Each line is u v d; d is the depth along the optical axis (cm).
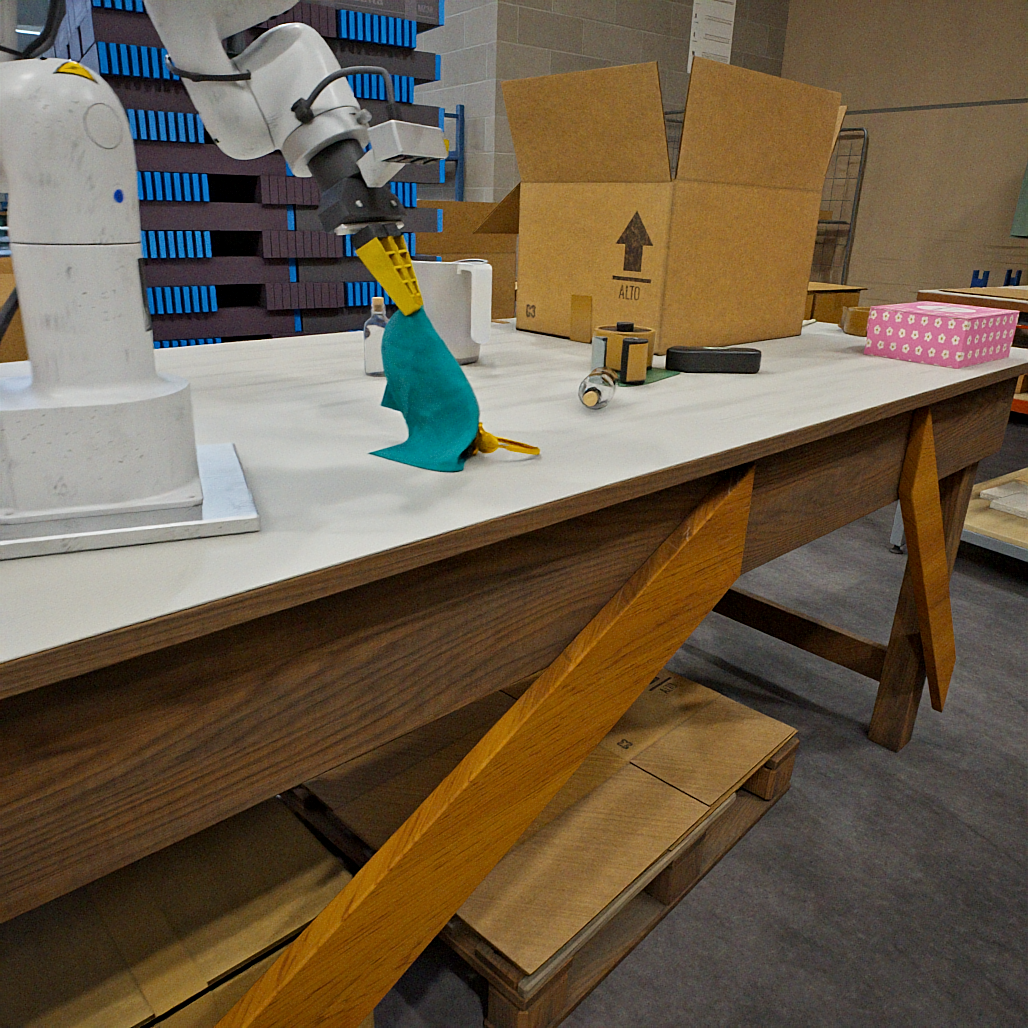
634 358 104.9
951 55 506.6
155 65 160.5
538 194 141.1
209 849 89.6
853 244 583.8
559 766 78.2
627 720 157.1
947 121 516.1
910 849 147.6
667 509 82.5
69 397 53.4
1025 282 496.6
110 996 72.5
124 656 43.7
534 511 62.8
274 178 179.2
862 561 272.9
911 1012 116.7
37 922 79.6
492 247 285.9
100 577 48.5
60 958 75.9
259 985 61.8
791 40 593.2
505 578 68.8
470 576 65.8
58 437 52.2
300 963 62.2
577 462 73.7
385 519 58.9
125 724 49.1
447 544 57.6
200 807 54.5
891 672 171.4
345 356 121.7
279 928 80.2
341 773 139.5
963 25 497.6
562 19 486.6
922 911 134.2
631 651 81.1
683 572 83.6
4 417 50.6
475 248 282.0
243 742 55.4
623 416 90.9
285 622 54.9
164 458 56.5
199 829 54.9
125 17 156.7
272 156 178.7
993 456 402.5
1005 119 488.7
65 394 53.5
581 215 135.0
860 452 110.7
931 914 133.6
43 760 46.3
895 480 122.3
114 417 53.2
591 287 136.8
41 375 53.9
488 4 466.5
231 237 204.3
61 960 75.7
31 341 53.4
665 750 148.5
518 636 72.1
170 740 51.5
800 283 153.2
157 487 56.5
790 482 99.1
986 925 131.7
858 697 194.8
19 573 48.7
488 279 109.7
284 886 85.1
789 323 154.6
